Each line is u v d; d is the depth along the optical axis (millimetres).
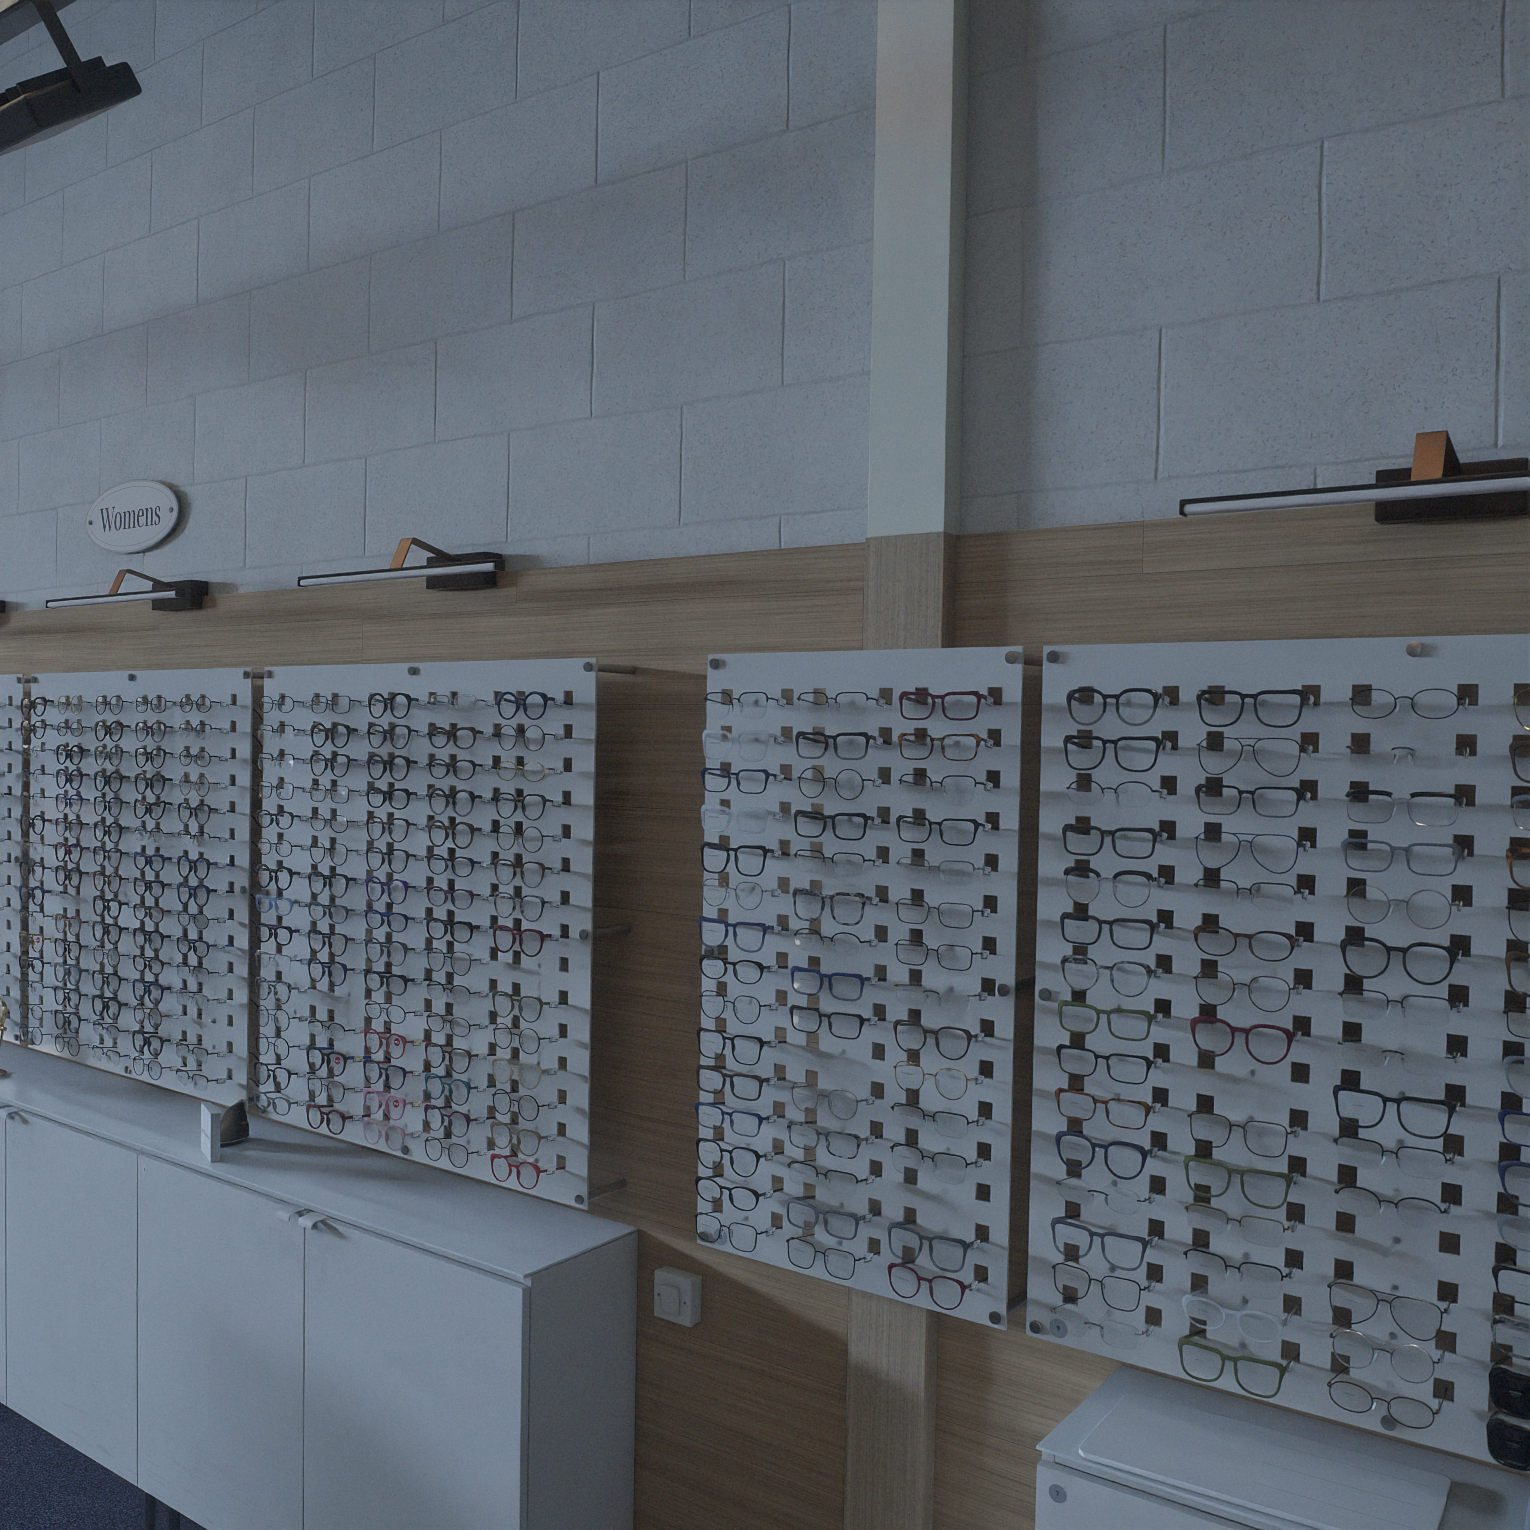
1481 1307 1660
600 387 2671
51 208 3888
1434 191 1813
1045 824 1991
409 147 2995
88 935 3509
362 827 2874
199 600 3411
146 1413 3037
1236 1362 1771
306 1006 2986
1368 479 1864
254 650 3292
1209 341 1988
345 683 2906
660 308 2584
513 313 2809
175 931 3278
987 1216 2038
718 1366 2488
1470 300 1789
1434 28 1810
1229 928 1838
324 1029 2950
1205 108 1989
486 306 2855
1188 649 1869
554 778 2555
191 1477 2937
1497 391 1771
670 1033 2551
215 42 3421
